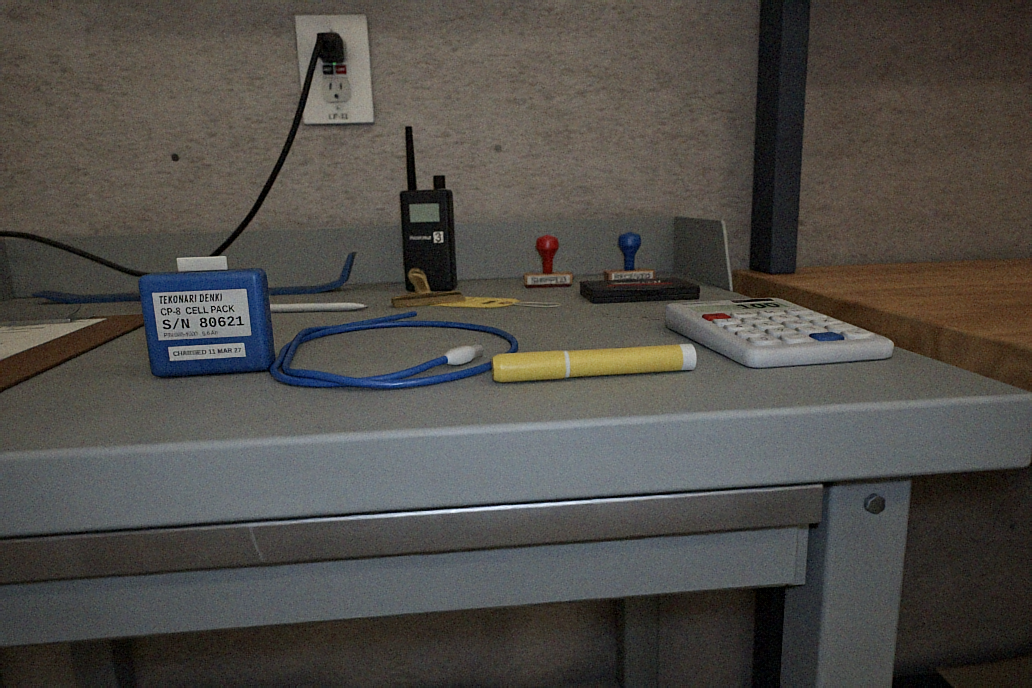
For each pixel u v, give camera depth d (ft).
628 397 1.204
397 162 2.932
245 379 1.407
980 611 3.682
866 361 1.402
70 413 1.209
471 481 1.093
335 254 2.908
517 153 2.970
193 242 2.845
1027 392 1.165
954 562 3.603
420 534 1.153
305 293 2.689
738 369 1.369
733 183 3.083
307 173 2.907
